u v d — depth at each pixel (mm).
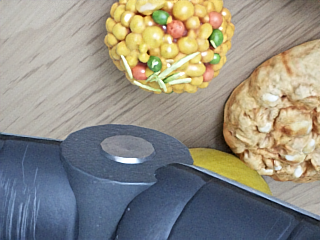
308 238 67
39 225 76
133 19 222
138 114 302
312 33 272
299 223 69
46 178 77
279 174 318
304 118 278
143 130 87
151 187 74
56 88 282
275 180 328
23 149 79
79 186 76
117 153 79
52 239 77
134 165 78
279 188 365
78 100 290
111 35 231
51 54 266
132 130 86
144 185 74
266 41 273
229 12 237
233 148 308
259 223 69
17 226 76
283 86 273
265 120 285
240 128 290
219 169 292
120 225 74
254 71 284
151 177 75
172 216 72
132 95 291
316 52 269
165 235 71
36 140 81
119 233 74
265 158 304
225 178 78
